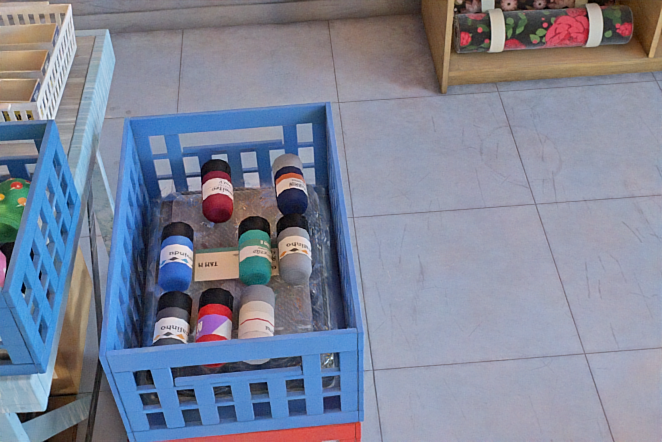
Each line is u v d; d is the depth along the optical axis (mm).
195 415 1320
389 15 2812
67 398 1847
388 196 2253
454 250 2121
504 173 2300
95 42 1605
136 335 1378
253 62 2661
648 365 1882
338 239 1457
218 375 1208
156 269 1434
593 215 2188
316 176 1603
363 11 2795
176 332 1252
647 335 1935
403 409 1824
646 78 2556
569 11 2484
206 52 2703
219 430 1296
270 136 2426
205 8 2747
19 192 1183
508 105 2489
